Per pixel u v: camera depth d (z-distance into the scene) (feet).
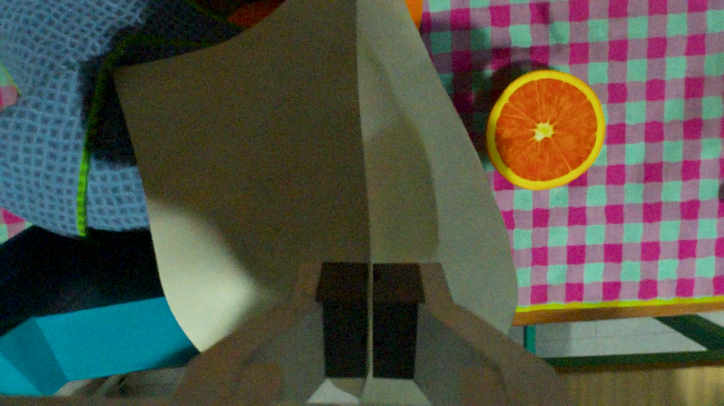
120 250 0.846
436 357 0.253
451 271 0.454
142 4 0.825
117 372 0.589
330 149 0.638
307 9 0.761
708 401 1.568
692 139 1.099
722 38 1.068
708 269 1.144
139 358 0.583
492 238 0.474
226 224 0.555
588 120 0.967
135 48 0.750
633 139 1.097
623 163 1.105
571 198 1.115
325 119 0.671
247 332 0.233
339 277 0.288
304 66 0.728
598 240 1.130
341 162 0.622
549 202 1.116
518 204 1.105
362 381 0.808
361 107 0.324
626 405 1.566
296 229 0.540
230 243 0.535
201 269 0.516
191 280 0.510
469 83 1.075
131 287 0.764
